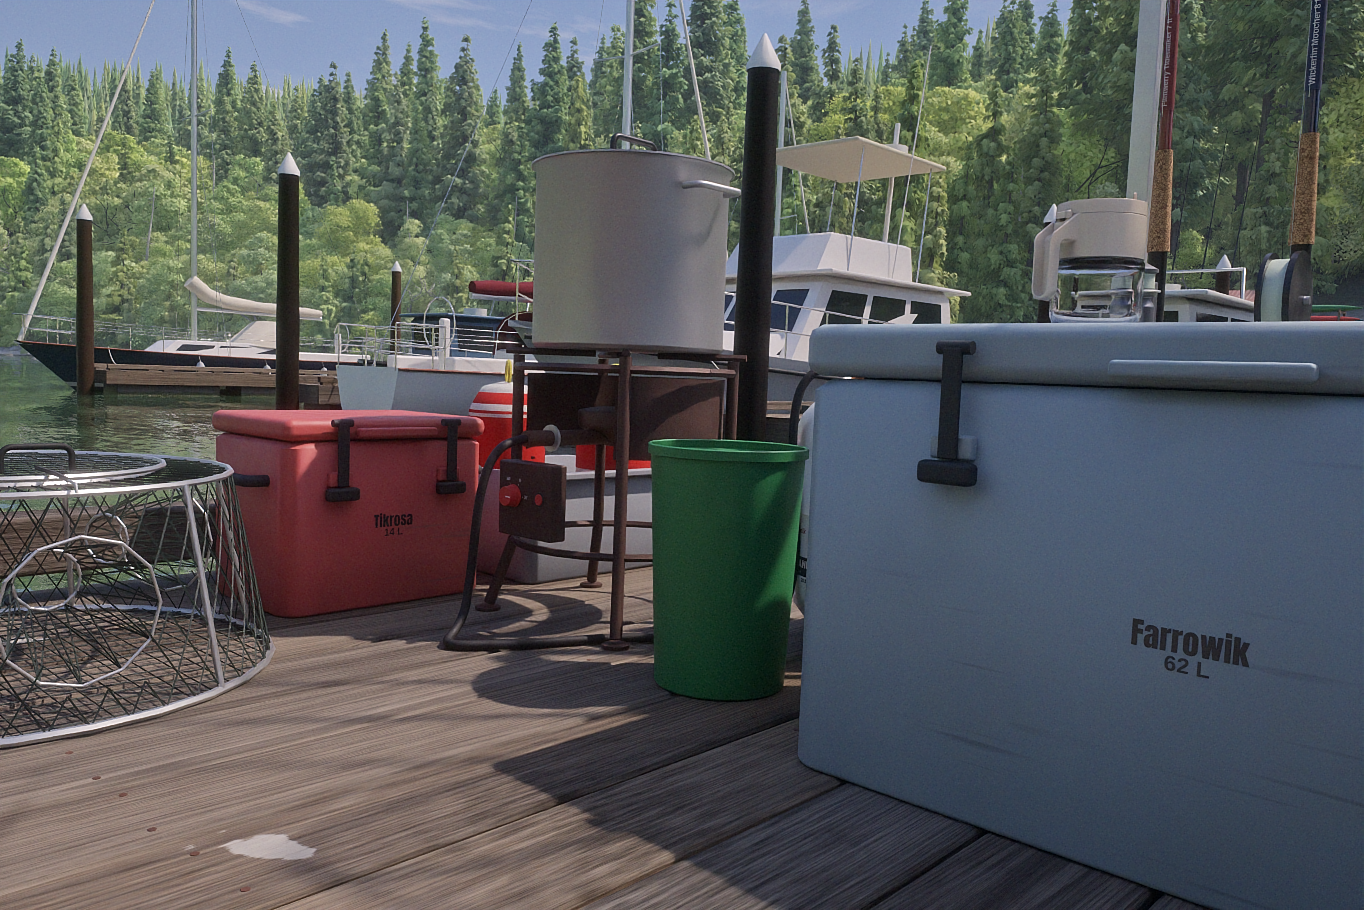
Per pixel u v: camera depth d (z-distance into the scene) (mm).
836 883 795
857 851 851
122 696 1146
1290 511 727
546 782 967
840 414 982
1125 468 803
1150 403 790
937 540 916
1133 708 805
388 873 783
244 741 1044
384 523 1634
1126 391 810
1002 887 799
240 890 750
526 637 1490
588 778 980
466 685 1255
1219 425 756
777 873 808
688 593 1219
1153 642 793
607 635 1469
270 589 1555
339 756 1013
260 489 1566
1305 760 725
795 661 1413
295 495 1527
